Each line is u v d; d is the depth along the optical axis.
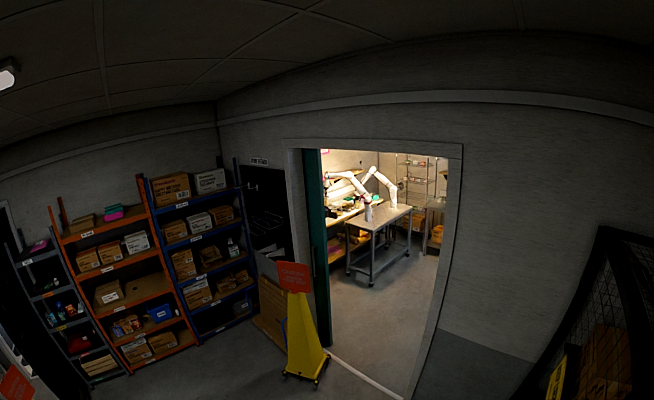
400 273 3.588
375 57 1.122
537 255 0.774
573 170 0.602
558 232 0.689
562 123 0.597
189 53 0.895
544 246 0.745
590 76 0.444
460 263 1.073
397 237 4.715
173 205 2.084
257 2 0.560
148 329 2.010
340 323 2.754
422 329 2.467
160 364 2.085
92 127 1.754
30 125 0.977
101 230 1.644
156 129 2.223
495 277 0.942
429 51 0.917
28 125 0.951
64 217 1.659
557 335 0.663
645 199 0.343
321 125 1.528
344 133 1.413
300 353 1.917
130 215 1.870
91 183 1.842
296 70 1.547
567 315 0.630
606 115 0.428
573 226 0.633
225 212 2.568
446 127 0.977
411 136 1.117
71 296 1.731
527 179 0.763
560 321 0.687
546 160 0.684
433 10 0.615
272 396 1.845
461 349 1.133
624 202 0.433
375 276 3.598
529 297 0.815
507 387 0.903
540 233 0.754
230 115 2.395
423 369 1.372
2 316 0.653
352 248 3.948
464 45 0.795
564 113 0.579
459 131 0.938
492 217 0.913
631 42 0.222
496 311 0.953
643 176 0.342
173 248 2.135
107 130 1.870
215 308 2.929
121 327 1.944
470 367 1.095
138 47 0.664
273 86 1.773
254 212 2.459
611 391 0.209
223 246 2.859
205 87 1.748
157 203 2.039
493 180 0.877
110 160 1.948
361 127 1.316
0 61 0.228
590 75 0.443
